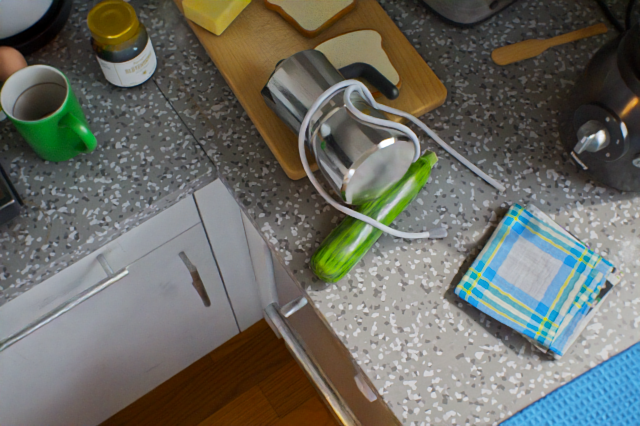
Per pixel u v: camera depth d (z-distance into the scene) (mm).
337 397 1018
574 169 905
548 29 994
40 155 896
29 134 845
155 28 995
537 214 871
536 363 806
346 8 969
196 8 944
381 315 828
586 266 838
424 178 870
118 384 1399
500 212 881
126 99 947
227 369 1718
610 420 776
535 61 972
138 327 1239
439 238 867
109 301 1095
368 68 906
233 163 909
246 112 934
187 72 965
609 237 868
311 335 1234
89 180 899
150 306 1200
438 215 880
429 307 832
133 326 1223
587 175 902
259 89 930
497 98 948
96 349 1206
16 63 923
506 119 935
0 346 914
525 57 970
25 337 1026
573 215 880
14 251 860
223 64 946
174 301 1243
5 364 1054
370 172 789
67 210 882
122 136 925
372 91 915
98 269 997
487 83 958
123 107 942
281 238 867
